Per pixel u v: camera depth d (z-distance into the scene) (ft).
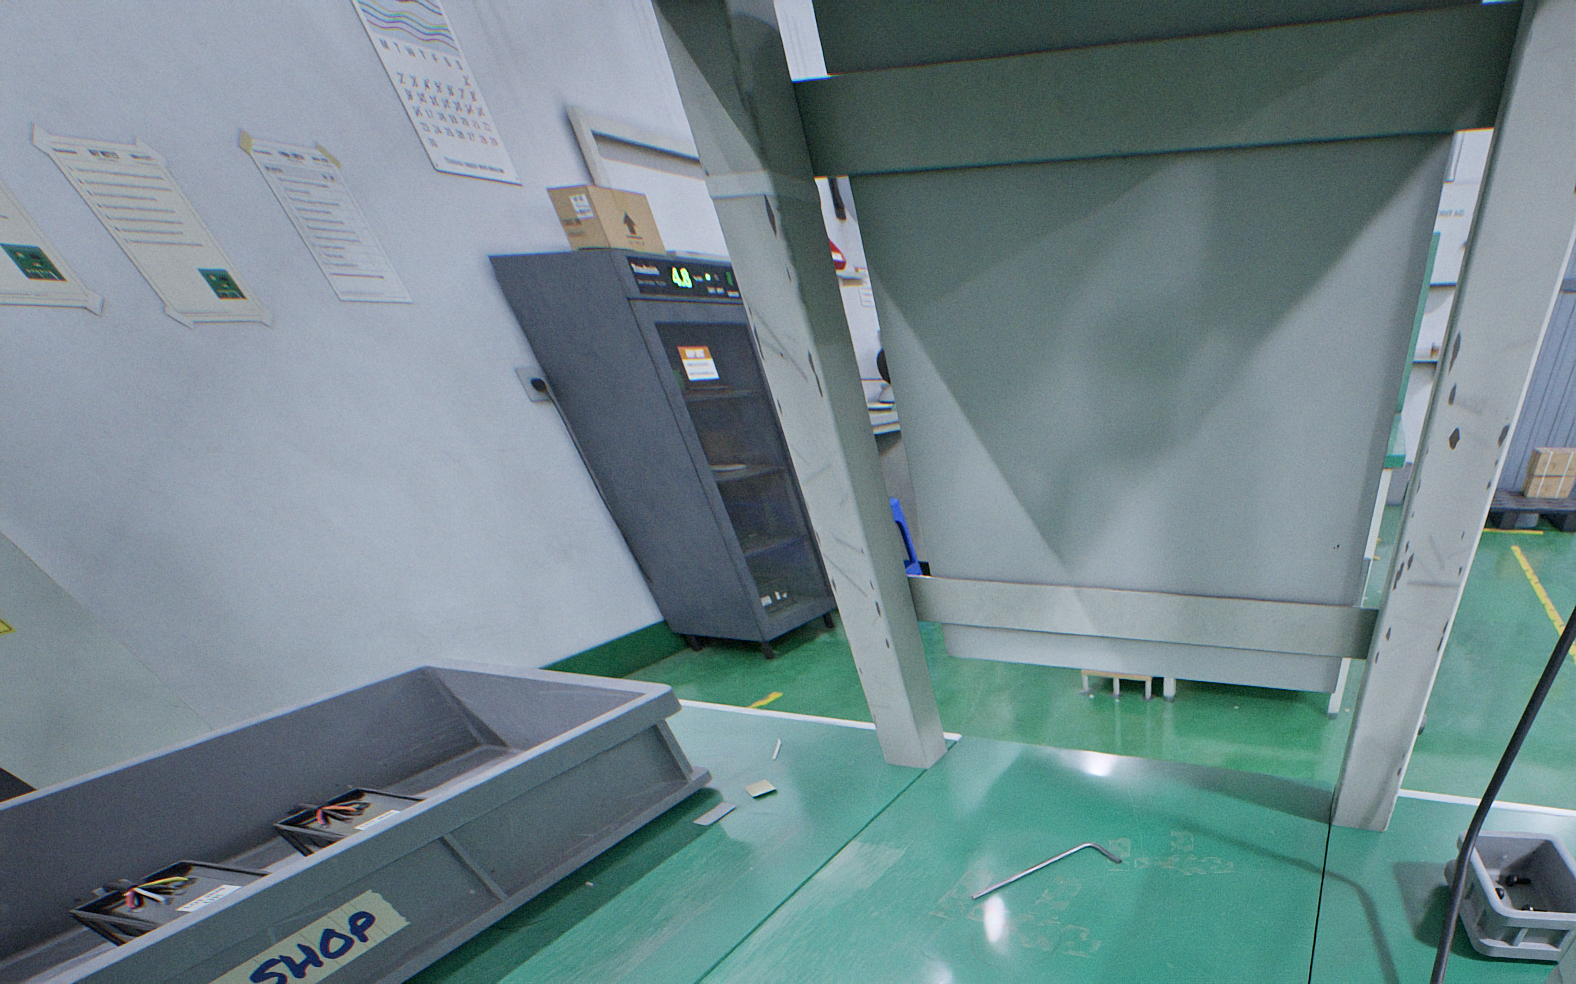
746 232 1.056
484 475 7.472
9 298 4.729
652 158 8.480
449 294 6.914
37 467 4.952
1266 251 1.007
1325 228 0.975
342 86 5.982
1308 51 0.864
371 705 1.550
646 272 7.048
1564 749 7.446
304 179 5.874
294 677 6.388
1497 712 8.192
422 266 6.686
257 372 5.834
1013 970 1.172
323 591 6.462
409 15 6.274
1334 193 0.949
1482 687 8.777
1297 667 1.419
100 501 5.226
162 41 5.106
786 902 1.321
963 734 7.875
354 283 6.270
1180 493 1.257
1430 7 0.824
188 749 1.309
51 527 5.051
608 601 8.994
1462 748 7.487
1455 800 1.578
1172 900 1.314
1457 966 1.165
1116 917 1.277
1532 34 0.741
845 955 1.205
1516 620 10.816
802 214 1.066
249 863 1.388
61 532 5.094
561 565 8.374
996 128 0.988
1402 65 0.852
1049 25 0.915
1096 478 1.278
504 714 1.672
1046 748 1.809
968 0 0.920
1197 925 1.258
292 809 1.342
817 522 1.350
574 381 7.722
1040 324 1.141
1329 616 1.322
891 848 1.459
